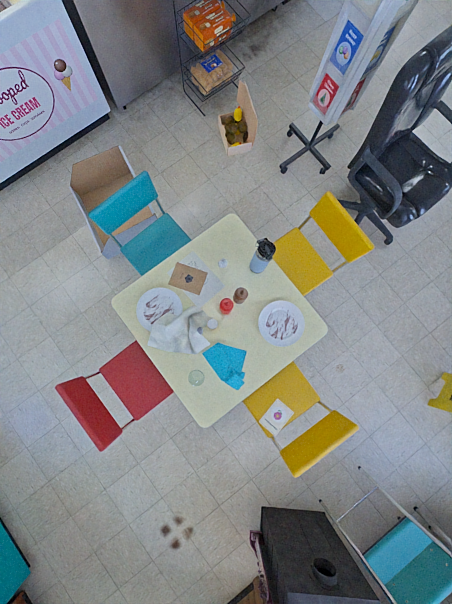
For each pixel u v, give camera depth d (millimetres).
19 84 1625
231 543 1830
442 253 2084
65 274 2053
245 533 1838
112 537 1832
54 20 1489
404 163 1630
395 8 1120
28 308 2020
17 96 1668
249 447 1906
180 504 1859
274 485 1876
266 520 1718
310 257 1586
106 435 1180
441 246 2091
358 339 2001
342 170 2165
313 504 1862
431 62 1091
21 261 2064
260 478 1881
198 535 1836
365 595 1235
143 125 2207
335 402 1946
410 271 2066
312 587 1253
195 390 1233
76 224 2102
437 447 1911
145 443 1906
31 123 1844
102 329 2003
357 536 1838
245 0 2069
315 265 1580
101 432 1167
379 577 1381
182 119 2215
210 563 1815
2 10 1505
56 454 1895
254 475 1883
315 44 2305
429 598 1066
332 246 2088
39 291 2036
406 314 2025
